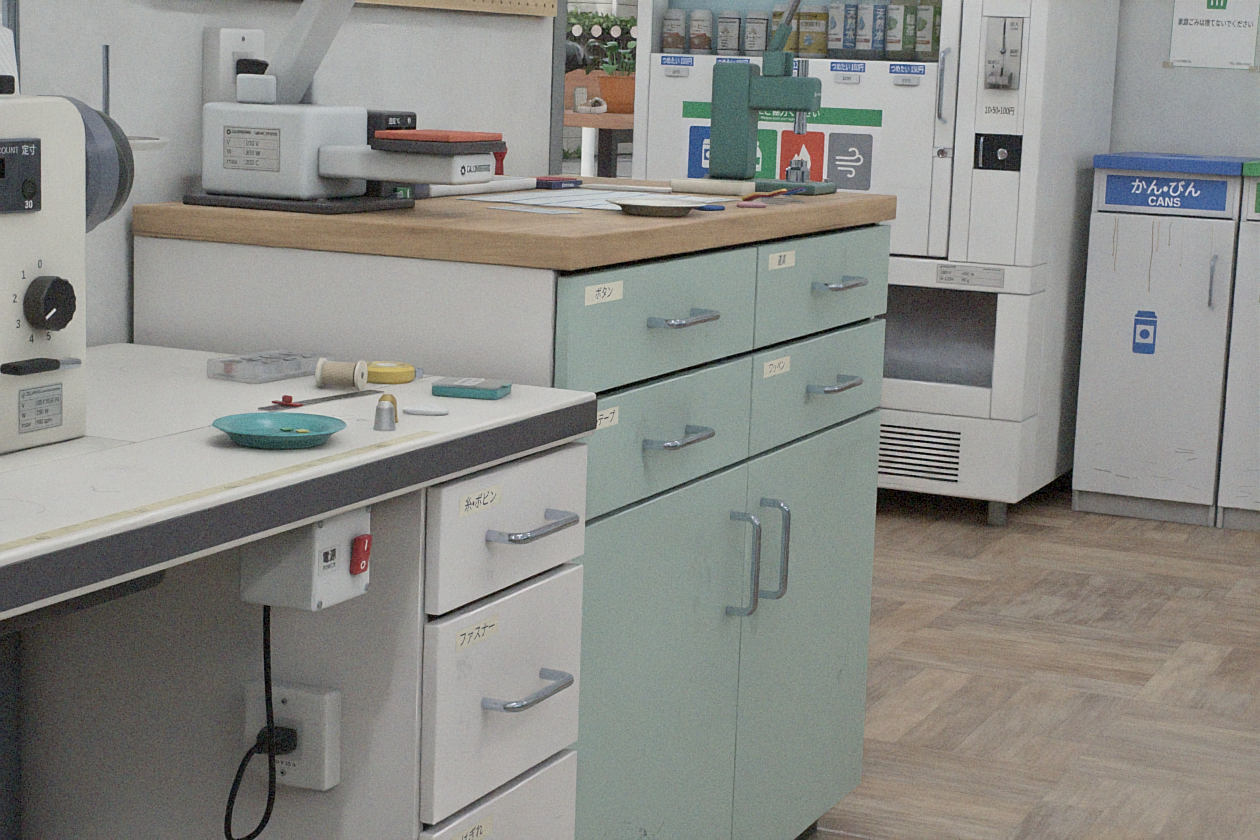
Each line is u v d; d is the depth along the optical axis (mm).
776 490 2645
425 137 2202
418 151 2204
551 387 2112
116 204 1748
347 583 1711
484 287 2122
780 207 2604
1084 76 5288
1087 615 4369
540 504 1984
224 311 2251
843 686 2950
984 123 5018
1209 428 5228
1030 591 4554
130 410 1862
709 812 2549
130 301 2312
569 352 2098
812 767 2866
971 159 5042
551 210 2395
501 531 1893
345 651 1870
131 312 2316
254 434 1686
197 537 1502
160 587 1943
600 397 2187
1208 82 5512
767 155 5247
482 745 1927
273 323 2228
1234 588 4649
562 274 2587
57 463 1619
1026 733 3574
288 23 2525
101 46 2230
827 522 2826
